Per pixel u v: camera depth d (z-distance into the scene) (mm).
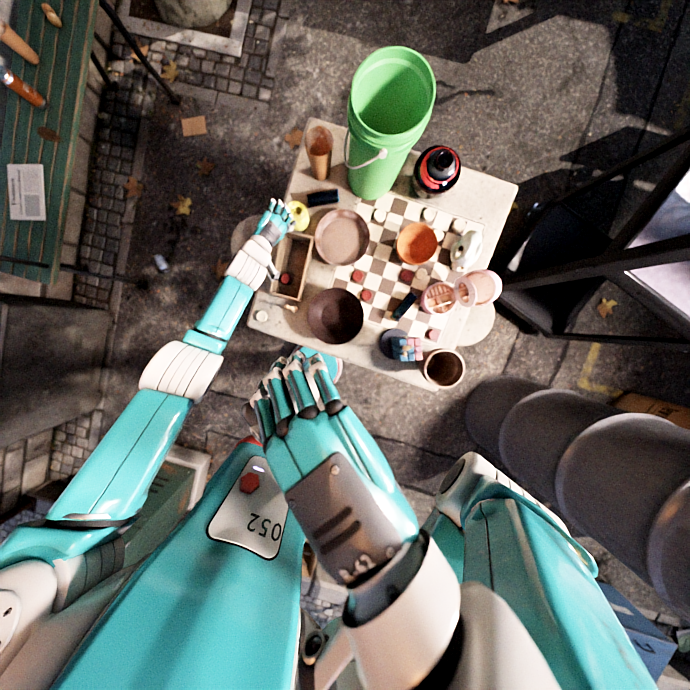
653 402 1117
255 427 104
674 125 1136
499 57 1147
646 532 544
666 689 1286
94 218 1325
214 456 1419
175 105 1241
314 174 521
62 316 1086
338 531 63
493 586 87
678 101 1125
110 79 1234
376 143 356
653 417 725
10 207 873
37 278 901
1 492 1272
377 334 567
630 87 1130
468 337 850
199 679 112
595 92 1140
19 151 858
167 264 1293
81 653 110
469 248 482
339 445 74
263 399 103
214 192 1275
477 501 145
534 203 1201
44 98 825
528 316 1063
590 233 1022
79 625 124
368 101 400
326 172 511
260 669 123
